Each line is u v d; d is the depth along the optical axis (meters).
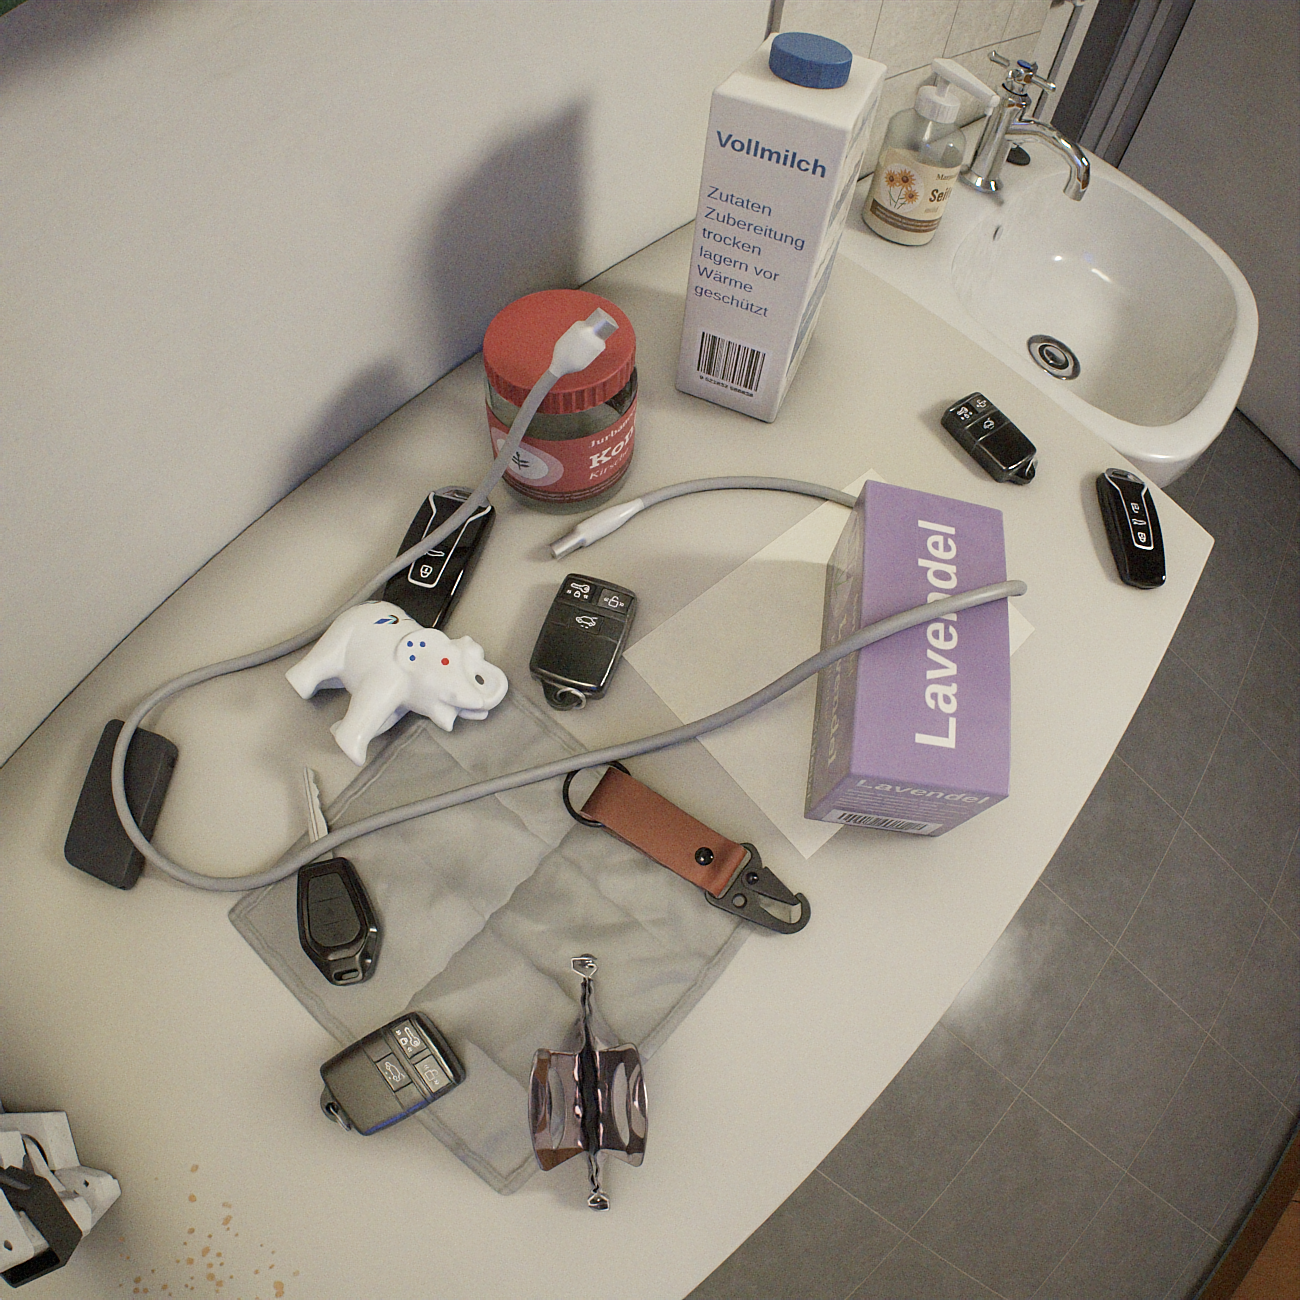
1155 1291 0.900
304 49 0.230
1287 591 1.547
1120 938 1.199
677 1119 0.297
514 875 0.336
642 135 0.423
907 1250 0.969
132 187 0.218
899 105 0.602
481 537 0.391
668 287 0.492
